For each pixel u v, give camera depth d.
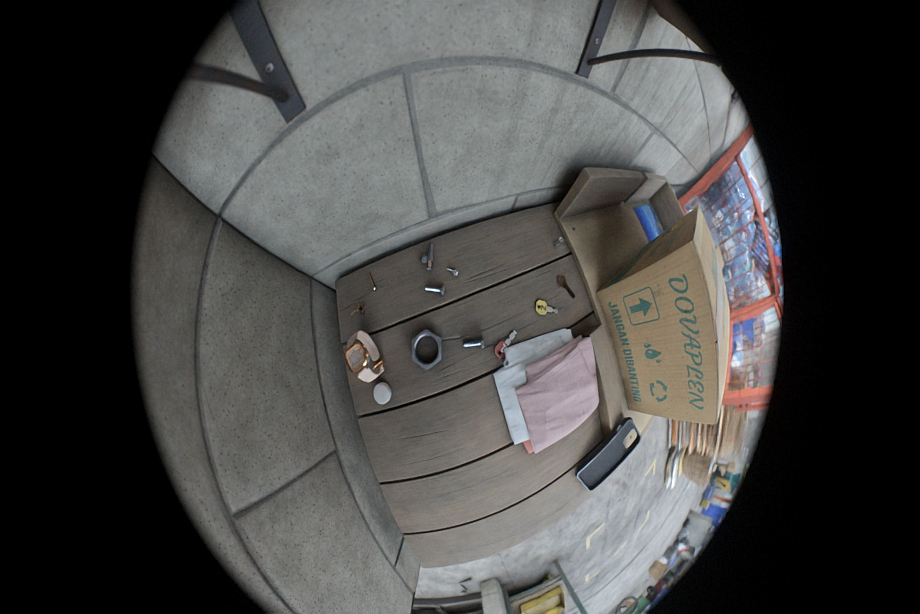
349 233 0.235
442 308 0.288
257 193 0.096
